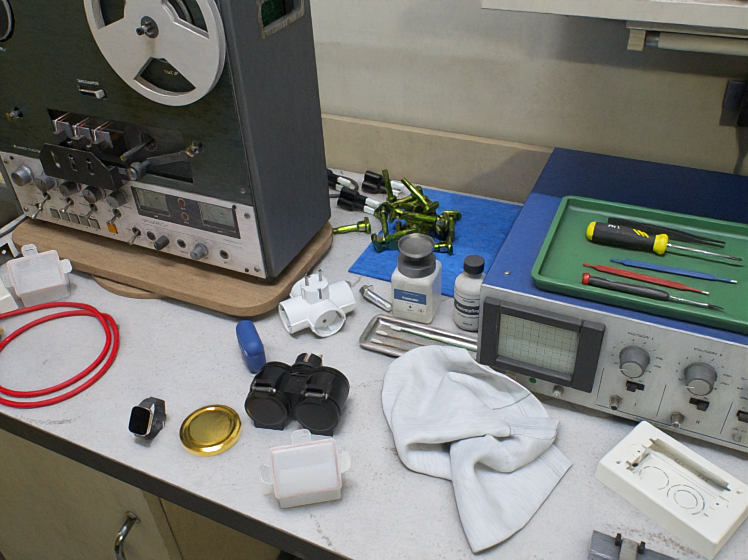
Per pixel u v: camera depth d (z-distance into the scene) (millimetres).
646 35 690
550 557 642
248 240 894
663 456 722
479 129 1116
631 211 806
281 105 840
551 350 739
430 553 652
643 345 686
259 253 899
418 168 1187
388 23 1079
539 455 709
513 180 1120
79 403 831
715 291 697
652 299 671
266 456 753
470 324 885
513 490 688
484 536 645
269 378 772
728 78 915
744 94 890
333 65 1166
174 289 947
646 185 876
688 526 635
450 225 1068
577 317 701
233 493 717
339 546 663
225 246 921
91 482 897
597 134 1036
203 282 955
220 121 799
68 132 923
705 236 774
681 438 742
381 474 726
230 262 936
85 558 1098
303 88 878
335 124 1210
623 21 931
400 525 677
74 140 904
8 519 1160
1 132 994
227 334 917
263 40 775
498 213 1110
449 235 1051
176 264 993
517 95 1055
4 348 918
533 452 697
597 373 732
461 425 716
